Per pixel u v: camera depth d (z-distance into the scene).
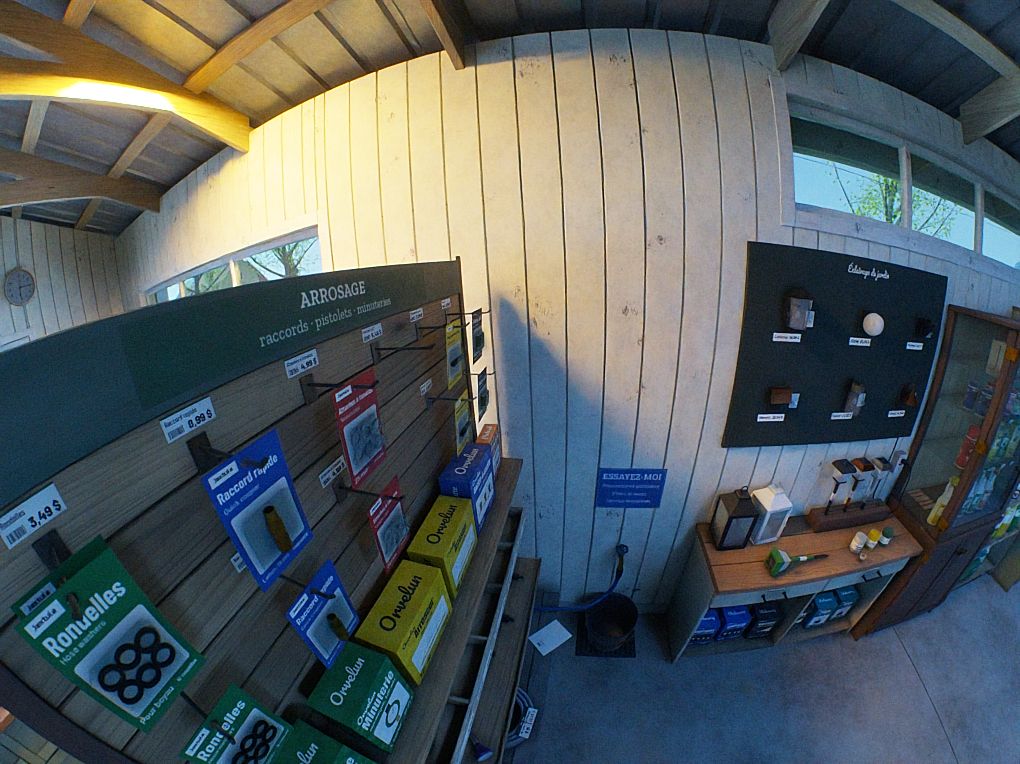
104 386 0.165
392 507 0.532
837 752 0.488
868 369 0.923
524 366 1.255
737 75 0.729
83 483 0.138
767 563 0.994
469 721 0.558
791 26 0.501
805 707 0.783
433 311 0.916
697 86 0.784
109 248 1.604
